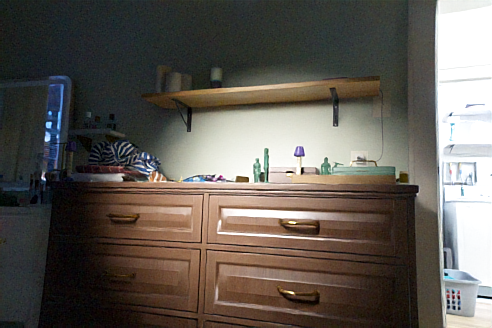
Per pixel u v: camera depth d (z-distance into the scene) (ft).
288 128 5.798
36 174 6.689
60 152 6.859
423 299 4.933
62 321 4.815
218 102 5.982
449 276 11.313
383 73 5.446
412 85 5.224
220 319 4.166
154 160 5.647
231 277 4.175
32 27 7.668
